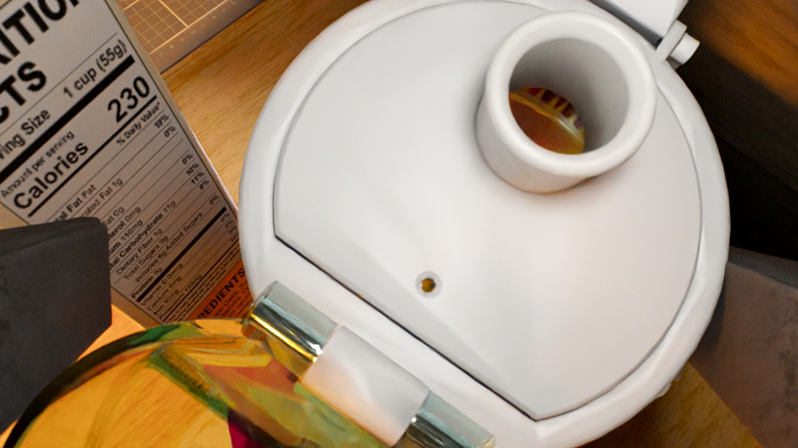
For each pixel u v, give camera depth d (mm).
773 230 699
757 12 538
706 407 390
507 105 75
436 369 87
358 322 88
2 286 76
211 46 507
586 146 92
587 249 88
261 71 497
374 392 77
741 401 86
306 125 89
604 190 89
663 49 95
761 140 627
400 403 77
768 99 589
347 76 90
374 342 88
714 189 92
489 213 88
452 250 87
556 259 87
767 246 723
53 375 88
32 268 82
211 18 515
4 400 77
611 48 77
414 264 87
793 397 74
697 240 88
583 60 83
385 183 88
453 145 89
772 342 79
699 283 90
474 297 86
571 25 77
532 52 80
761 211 693
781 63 554
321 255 87
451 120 90
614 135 77
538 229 88
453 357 86
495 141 81
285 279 89
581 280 87
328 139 89
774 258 89
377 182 88
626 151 74
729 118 639
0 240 80
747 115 619
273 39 509
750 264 88
